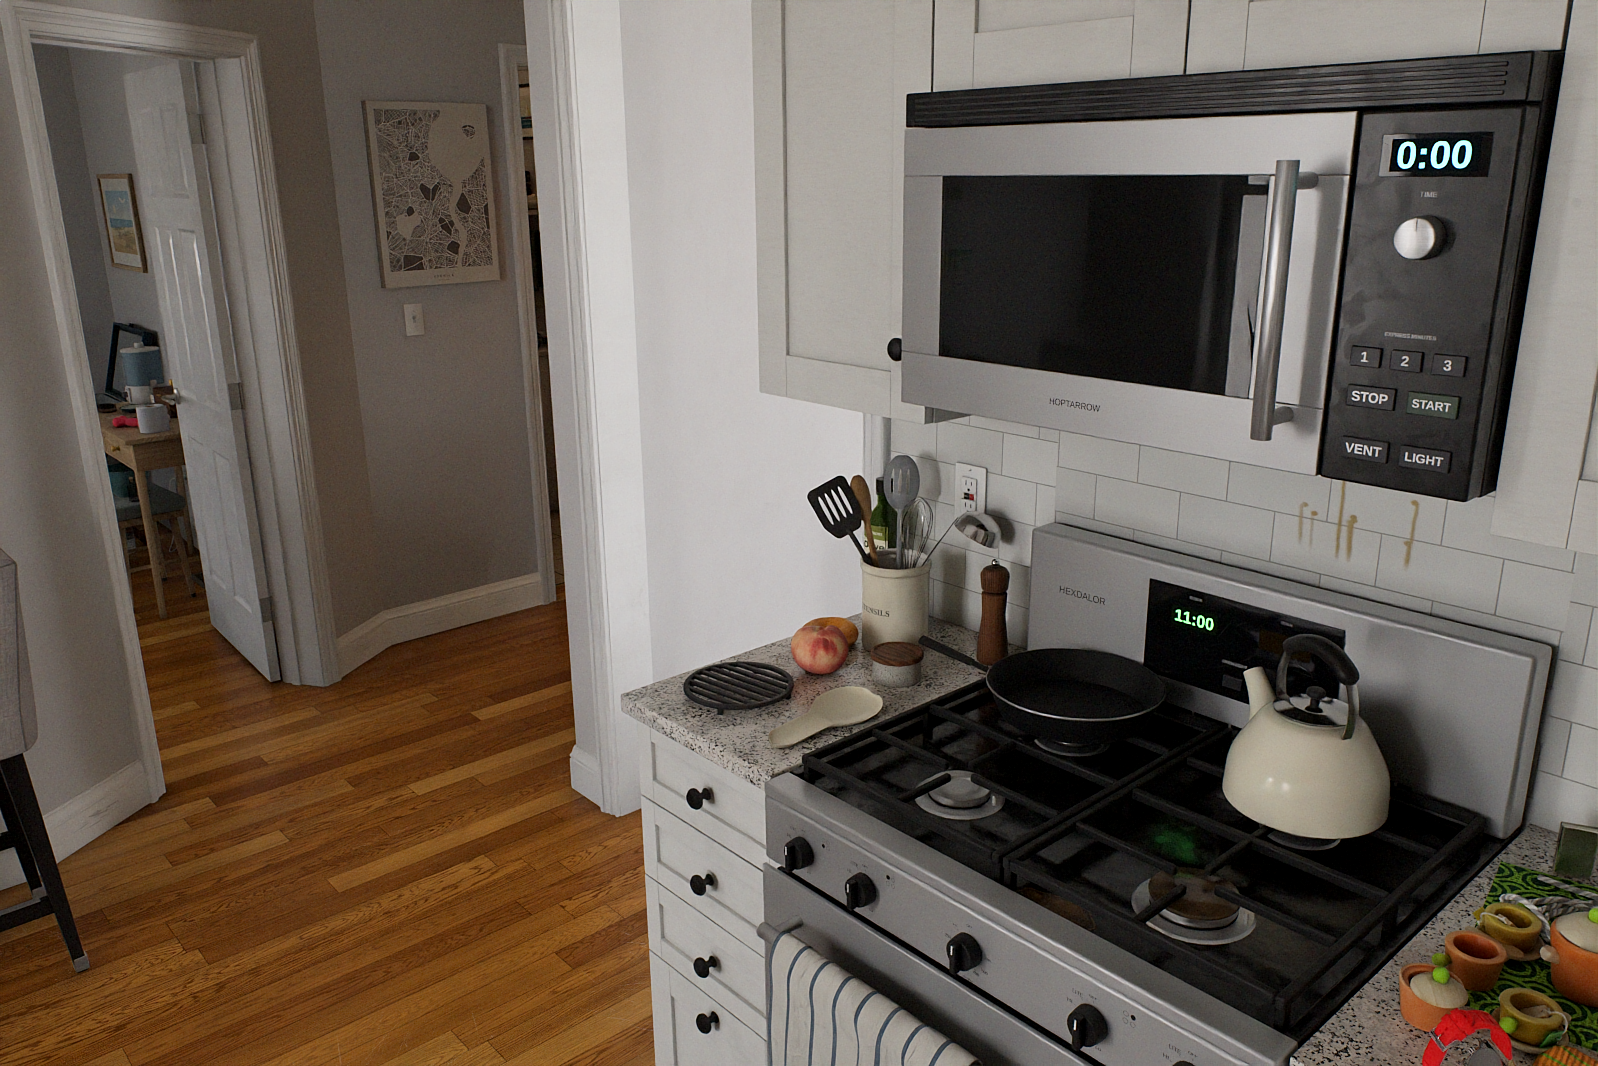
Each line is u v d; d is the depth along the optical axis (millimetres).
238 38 3651
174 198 4044
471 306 4591
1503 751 1504
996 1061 1441
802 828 1651
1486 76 1096
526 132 6279
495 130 4510
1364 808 1472
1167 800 1660
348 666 4386
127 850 3258
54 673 3170
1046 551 1980
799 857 1635
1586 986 1210
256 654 4374
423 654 4555
